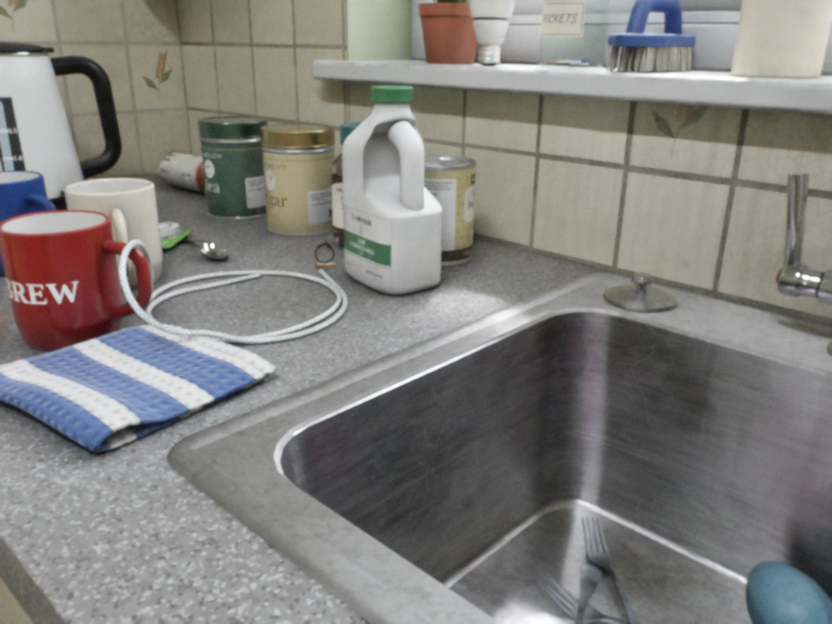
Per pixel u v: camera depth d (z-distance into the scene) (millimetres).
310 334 602
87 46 1159
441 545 596
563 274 765
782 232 651
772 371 568
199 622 304
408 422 533
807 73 628
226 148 941
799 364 555
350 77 943
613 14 836
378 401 504
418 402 537
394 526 545
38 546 348
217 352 536
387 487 530
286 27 1059
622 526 684
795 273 575
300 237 895
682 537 652
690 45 751
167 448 432
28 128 904
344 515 502
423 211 678
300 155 863
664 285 734
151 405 461
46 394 455
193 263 787
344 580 323
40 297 541
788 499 579
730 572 624
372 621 304
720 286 703
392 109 661
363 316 642
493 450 624
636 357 649
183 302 671
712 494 624
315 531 357
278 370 536
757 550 605
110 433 423
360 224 696
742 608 586
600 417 686
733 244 684
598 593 600
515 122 821
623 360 658
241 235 901
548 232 828
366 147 682
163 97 1272
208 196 980
